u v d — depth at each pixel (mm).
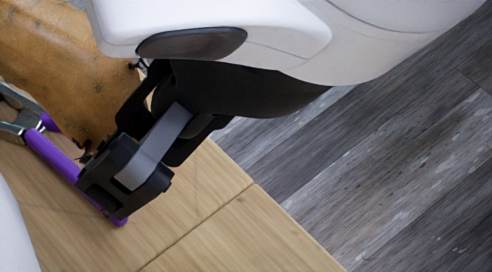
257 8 318
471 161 1859
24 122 910
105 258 841
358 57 338
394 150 1894
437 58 1997
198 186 867
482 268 1740
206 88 394
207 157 882
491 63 1972
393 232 1801
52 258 848
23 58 509
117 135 453
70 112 514
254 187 859
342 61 341
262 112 401
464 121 1908
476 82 1953
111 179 423
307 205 1855
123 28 312
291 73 353
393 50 336
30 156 909
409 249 1779
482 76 1959
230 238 835
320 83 358
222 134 1968
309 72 351
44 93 517
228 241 834
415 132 1910
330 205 1849
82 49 511
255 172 1910
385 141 1908
